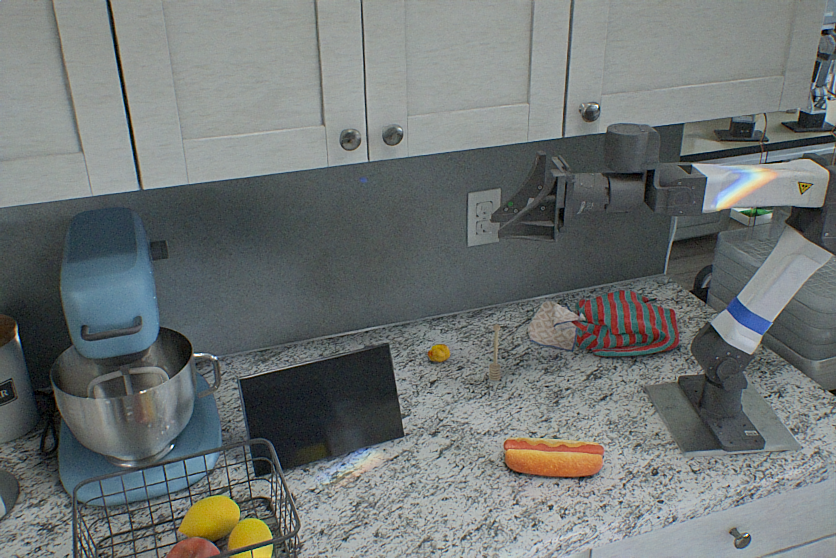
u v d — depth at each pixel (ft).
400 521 3.818
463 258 5.424
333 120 3.611
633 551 4.107
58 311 4.661
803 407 4.570
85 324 3.569
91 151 3.327
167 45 3.254
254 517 3.854
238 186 4.702
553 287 5.779
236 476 4.115
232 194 4.711
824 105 11.767
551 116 3.967
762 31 4.197
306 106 3.571
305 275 5.088
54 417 4.578
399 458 4.223
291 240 4.956
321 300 5.201
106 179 3.393
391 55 3.574
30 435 4.436
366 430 4.249
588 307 5.502
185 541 3.411
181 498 3.817
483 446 4.301
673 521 3.928
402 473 4.119
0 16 3.041
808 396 4.663
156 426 3.816
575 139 5.322
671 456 4.209
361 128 3.670
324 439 4.169
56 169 3.312
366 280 5.248
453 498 3.952
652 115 4.160
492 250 5.473
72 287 3.547
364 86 3.622
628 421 4.477
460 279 5.487
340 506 3.913
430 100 3.751
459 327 5.409
